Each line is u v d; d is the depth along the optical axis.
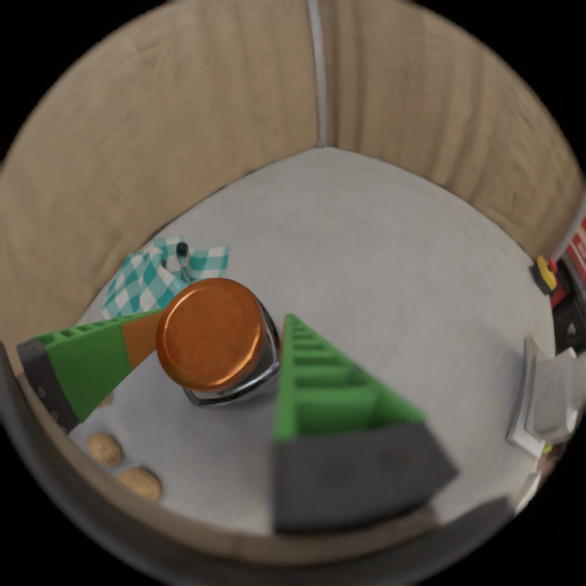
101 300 0.242
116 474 0.085
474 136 0.181
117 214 0.227
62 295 0.173
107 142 0.132
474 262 0.220
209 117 0.243
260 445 0.133
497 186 0.218
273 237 0.269
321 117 0.425
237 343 0.082
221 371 0.075
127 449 0.114
